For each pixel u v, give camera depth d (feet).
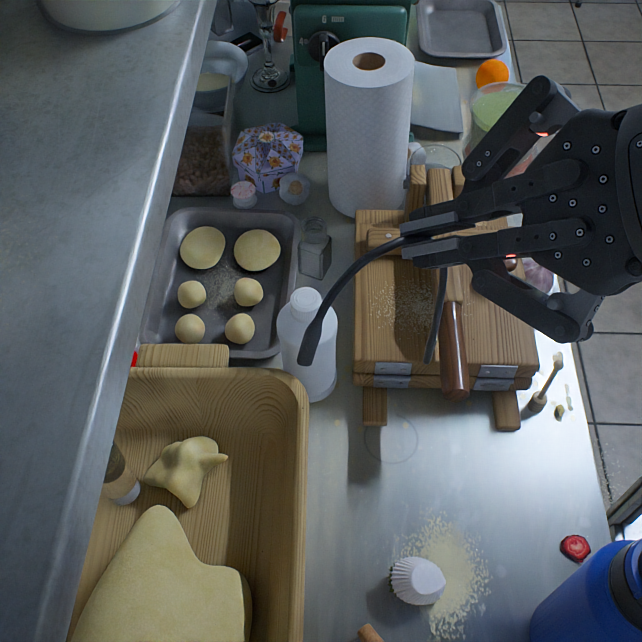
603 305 6.718
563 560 2.474
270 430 2.660
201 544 2.459
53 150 1.141
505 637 2.326
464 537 2.525
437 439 2.756
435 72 4.074
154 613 2.052
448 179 2.994
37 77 1.259
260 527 2.492
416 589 2.286
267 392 2.581
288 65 4.234
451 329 2.541
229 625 2.160
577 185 0.982
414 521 2.562
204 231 3.348
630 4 9.850
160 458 2.583
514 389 2.822
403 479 2.659
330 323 2.505
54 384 0.878
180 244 3.368
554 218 1.015
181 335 2.941
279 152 3.519
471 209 1.107
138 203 1.067
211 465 2.502
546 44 9.290
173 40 1.324
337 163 3.240
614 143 0.952
